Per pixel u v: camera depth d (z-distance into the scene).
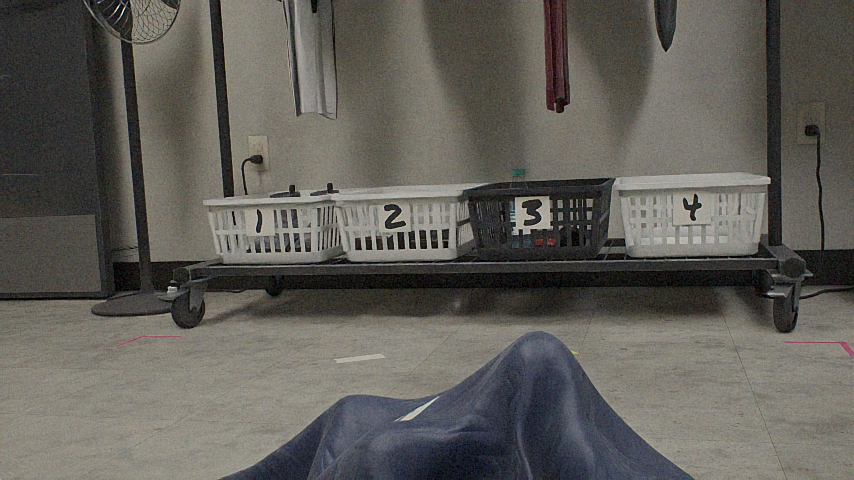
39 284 2.805
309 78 2.219
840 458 1.093
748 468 1.075
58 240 2.770
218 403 1.491
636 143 2.456
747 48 2.350
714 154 2.403
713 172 2.410
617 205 2.490
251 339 2.023
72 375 1.753
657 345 1.756
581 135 2.494
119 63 2.867
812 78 2.315
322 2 2.327
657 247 1.923
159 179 2.877
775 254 1.880
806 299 2.171
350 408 0.742
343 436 0.723
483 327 2.026
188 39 2.791
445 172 2.614
